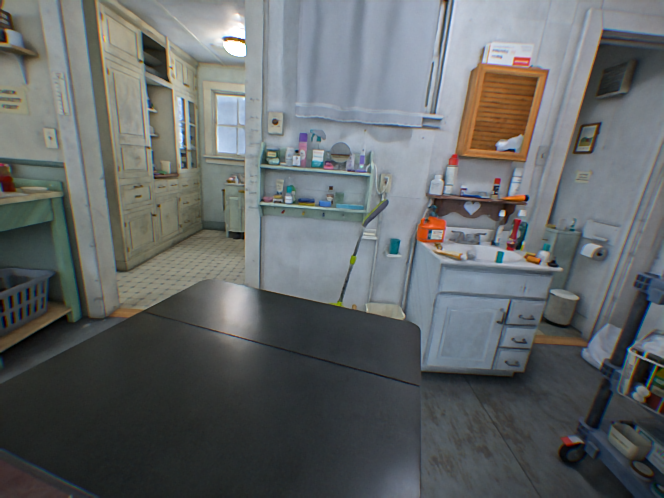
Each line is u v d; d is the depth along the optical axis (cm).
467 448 135.6
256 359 72.2
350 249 201.5
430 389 169.8
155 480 44.3
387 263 204.8
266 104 175.6
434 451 132.8
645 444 113.0
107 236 207.7
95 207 194.8
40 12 159.3
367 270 205.9
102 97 249.6
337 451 51.1
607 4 163.9
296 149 181.5
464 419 151.3
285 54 168.5
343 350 78.5
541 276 157.7
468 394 168.5
